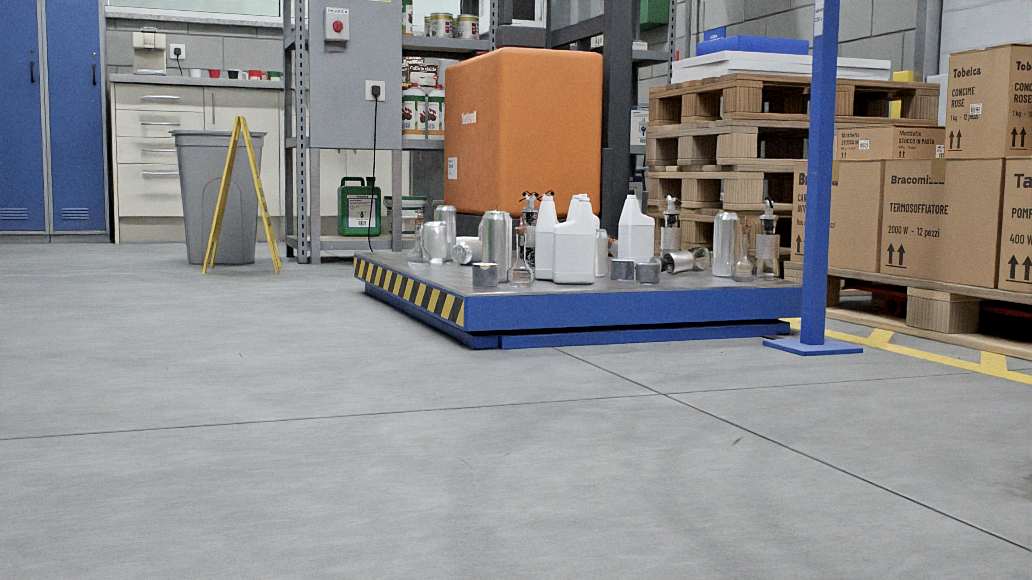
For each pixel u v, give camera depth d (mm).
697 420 1624
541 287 2357
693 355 2225
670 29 4876
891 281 2610
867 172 2702
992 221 2311
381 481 1278
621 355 2214
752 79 3197
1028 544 1083
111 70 5877
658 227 3709
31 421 1563
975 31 3589
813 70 2266
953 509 1197
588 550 1050
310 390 1814
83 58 5408
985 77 2434
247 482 1267
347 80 4341
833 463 1386
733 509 1187
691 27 5752
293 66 6225
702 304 2426
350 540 1070
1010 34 3446
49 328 2494
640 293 2366
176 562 1004
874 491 1263
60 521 1117
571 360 2146
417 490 1243
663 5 5967
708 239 3477
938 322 2461
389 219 4785
